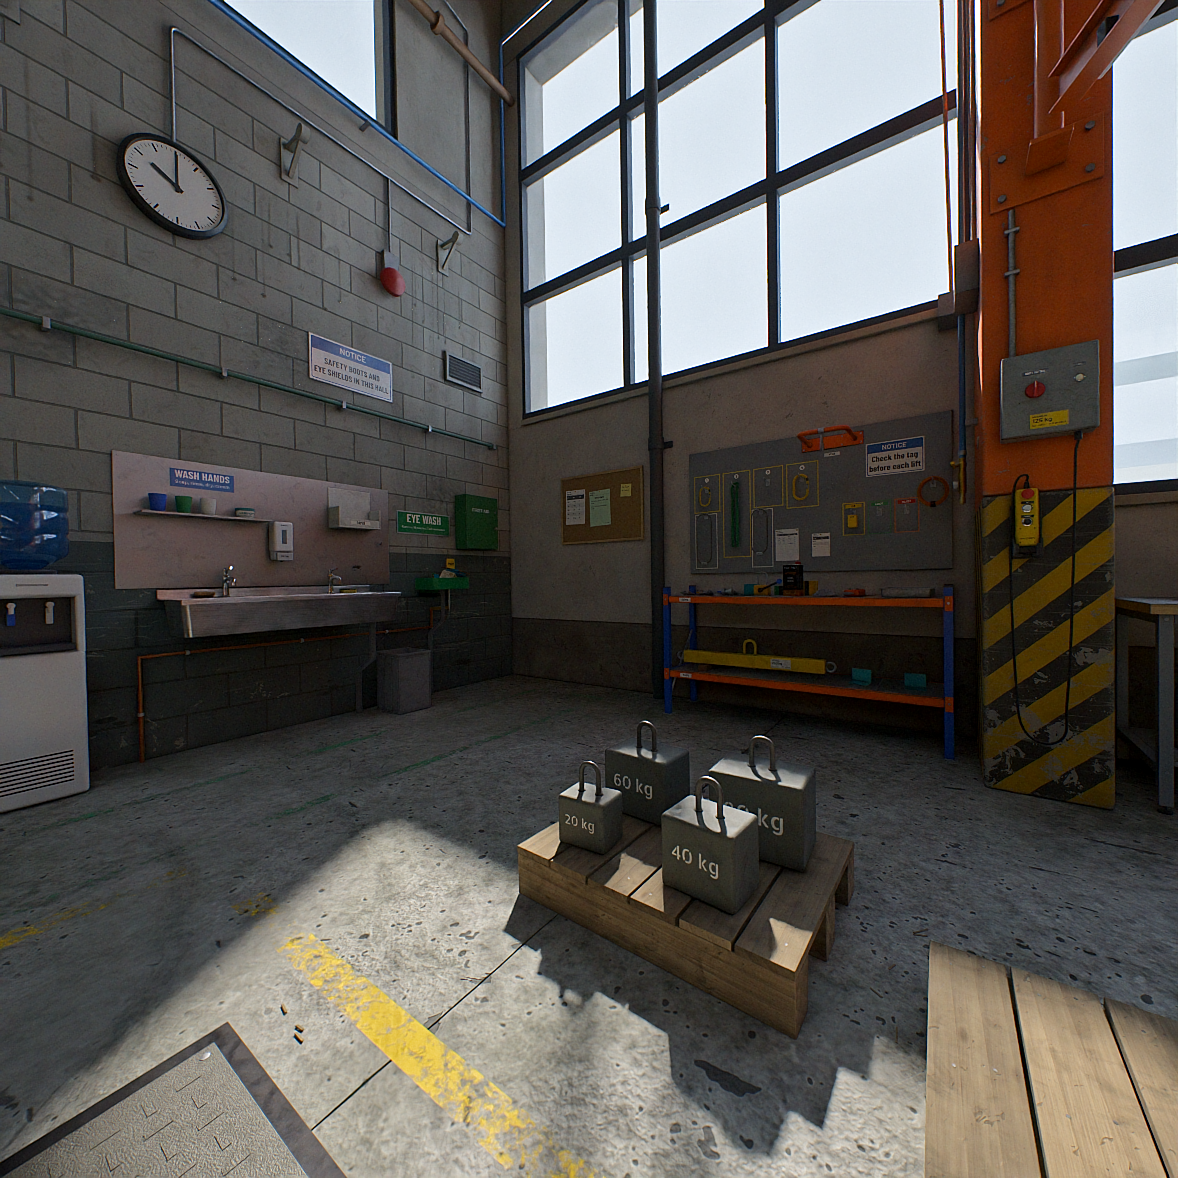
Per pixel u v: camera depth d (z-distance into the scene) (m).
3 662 2.018
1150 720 2.384
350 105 3.465
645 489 3.962
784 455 3.322
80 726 2.195
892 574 2.990
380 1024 1.042
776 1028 1.013
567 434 4.409
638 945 1.215
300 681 3.276
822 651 3.225
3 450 2.253
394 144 3.776
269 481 3.128
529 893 1.442
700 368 3.659
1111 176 1.881
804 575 3.280
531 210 4.822
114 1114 0.869
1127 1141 0.683
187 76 2.806
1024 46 2.015
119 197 2.573
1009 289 2.036
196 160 2.781
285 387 3.161
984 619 2.127
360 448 3.618
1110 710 1.909
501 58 4.646
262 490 3.096
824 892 1.228
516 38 4.671
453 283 4.305
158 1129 0.844
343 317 3.522
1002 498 2.082
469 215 4.453
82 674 2.202
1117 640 2.366
